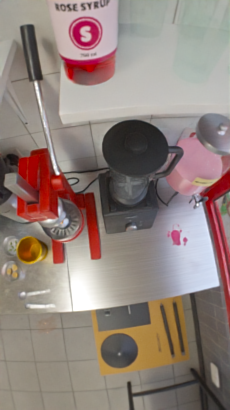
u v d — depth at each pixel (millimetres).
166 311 1479
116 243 764
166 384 1290
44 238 763
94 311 1473
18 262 731
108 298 701
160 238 772
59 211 446
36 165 384
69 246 757
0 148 597
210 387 1122
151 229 782
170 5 260
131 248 759
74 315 1463
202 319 1295
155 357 1361
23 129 536
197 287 715
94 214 766
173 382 1294
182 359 1352
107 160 374
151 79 238
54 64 356
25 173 379
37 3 230
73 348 1379
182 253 755
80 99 224
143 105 223
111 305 693
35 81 285
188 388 1273
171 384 1289
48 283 711
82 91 229
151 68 246
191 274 730
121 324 1429
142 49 261
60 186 393
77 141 648
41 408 1192
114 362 1330
